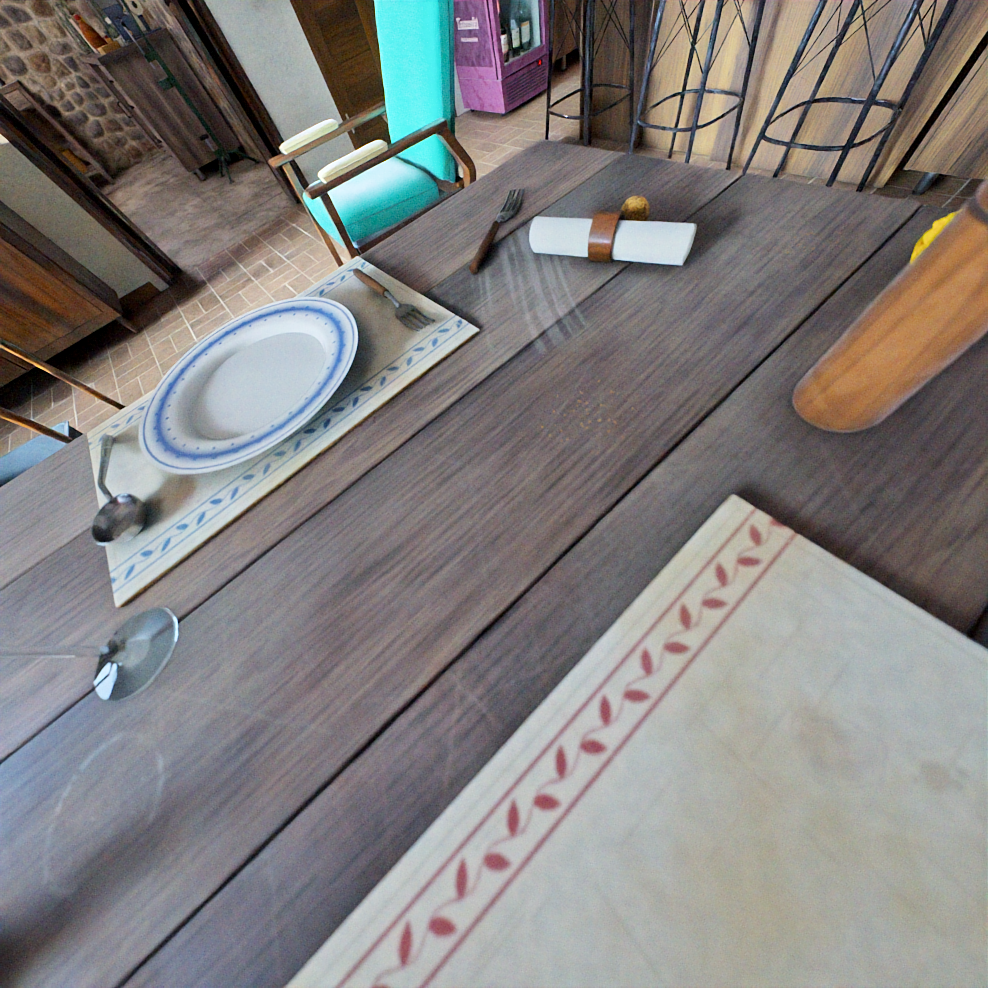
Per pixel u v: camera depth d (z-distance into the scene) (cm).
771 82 148.7
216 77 218.4
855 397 20.1
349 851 17.5
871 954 12.7
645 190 41.1
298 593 24.9
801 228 32.5
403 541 25.2
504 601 21.8
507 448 27.3
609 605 20.5
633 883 14.7
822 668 16.8
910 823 13.9
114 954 17.4
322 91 236.3
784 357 26.2
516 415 28.7
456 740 18.8
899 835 13.8
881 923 12.9
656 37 139.7
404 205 145.6
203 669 23.6
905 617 17.0
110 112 428.1
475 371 32.2
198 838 19.0
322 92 236.6
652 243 31.7
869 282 28.0
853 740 15.4
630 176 43.3
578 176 46.0
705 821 15.1
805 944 13.1
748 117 161.1
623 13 172.6
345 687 21.2
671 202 38.8
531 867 15.5
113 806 20.7
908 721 15.3
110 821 20.3
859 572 18.3
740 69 152.9
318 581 25.1
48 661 26.5
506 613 21.5
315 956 15.6
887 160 139.7
